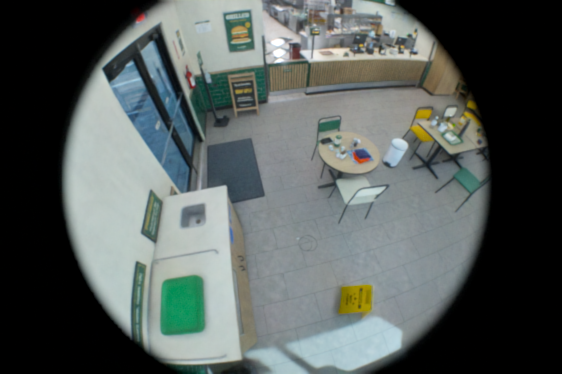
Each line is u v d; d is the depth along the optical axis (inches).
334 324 72.73
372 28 215.73
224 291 46.80
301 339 69.93
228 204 70.06
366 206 107.36
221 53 139.38
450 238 91.76
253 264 89.86
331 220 102.83
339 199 111.00
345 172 85.71
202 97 163.57
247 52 143.08
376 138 144.36
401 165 126.10
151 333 39.78
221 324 41.99
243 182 121.03
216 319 42.68
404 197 109.94
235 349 38.62
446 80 172.18
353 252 91.50
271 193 115.32
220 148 142.23
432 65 175.38
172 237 56.34
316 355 65.89
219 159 134.89
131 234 45.16
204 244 54.85
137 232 47.87
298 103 179.29
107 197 39.01
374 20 218.96
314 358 65.23
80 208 30.32
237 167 129.41
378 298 77.71
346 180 97.11
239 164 131.12
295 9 372.81
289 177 122.72
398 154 116.31
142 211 52.26
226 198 64.78
